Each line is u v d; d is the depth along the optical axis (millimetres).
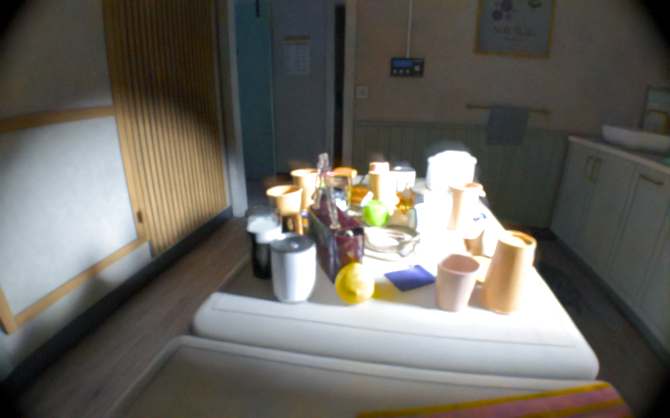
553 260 2247
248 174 4188
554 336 520
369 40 2299
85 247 1407
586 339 1470
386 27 2249
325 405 403
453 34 2190
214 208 2629
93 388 1173
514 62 2180
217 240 2503
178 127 2083
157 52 1798
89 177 1406
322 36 3531
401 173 1146
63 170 1265
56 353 1281
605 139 1997
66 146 1269
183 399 400
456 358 498
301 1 3435
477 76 2258
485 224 967
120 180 1600
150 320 1596
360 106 2470
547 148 2329
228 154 2776
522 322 555
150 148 1837
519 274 552
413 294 638
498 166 2439
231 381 434
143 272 1864
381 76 2371
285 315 575
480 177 2491
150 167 1865
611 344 1421
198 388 419
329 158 3986
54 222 1239
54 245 1244
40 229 1176
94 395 1143
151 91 1809
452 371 499
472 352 499
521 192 2474
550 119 2264
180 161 2136
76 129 1309
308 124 3897
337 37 4323
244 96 3848
